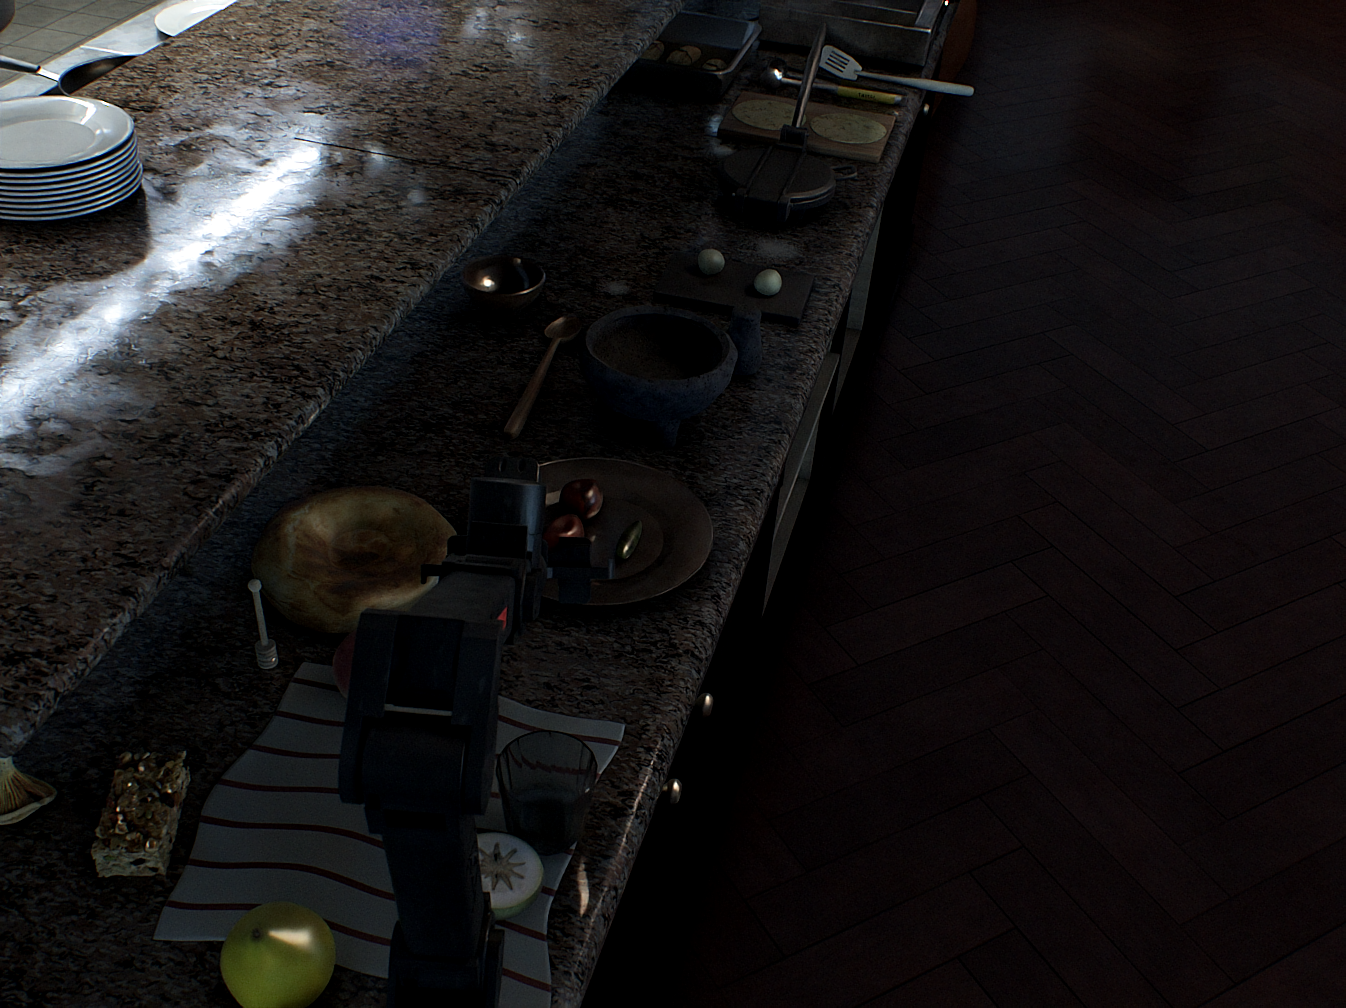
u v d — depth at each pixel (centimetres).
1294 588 305.5
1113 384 368.5
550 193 230.9
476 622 83.9
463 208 162.3
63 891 117.5
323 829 124.5
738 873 234.2
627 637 147.3
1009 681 275.8
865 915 229.3
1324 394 372.1
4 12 113.8
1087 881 238.1
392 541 153.6
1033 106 524.5
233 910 117.2
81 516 113.3
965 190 459.8
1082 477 333.5
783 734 260.2
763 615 268.2
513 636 104.2
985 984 220.5
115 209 156.0
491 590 96.7
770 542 217.4
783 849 238.9
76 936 114.2
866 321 355.9
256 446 122.6
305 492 162.9
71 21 524.9
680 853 193.5
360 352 136.7
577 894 121.0
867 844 241.0
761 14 290.6
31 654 100.7
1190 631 291.7
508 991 113.0
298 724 134.2
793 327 201.4
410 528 154.1
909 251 418.9
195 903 117.4
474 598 93.4
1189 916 233.8
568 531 153.3
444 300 200.5
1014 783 254.6
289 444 125.7
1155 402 362.8
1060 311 398.4
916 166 387.1
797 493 300.2
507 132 180.5
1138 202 461.9
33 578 107.1
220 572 150.8
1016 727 265.9
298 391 129.9
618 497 165.2
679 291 204.6
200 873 119.7
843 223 229.7
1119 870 240.4
